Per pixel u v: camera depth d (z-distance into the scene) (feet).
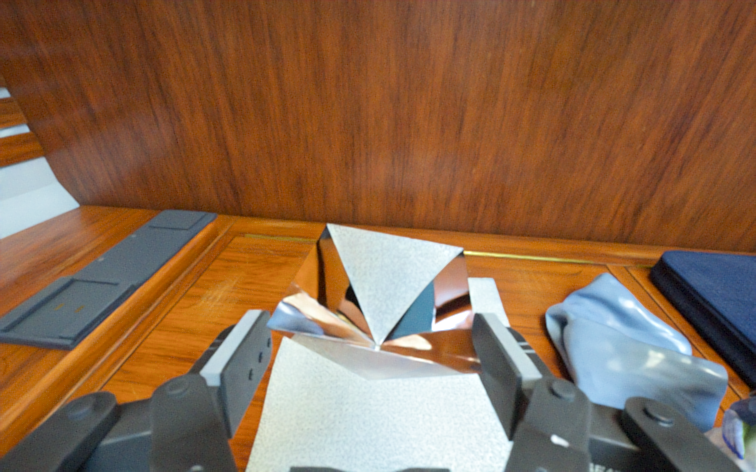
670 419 0.225
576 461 0.182
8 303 1.454
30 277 1.606
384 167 1.871
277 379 1.135
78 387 1.127
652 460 0.214
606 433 0.237
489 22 1.446
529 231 1.980
